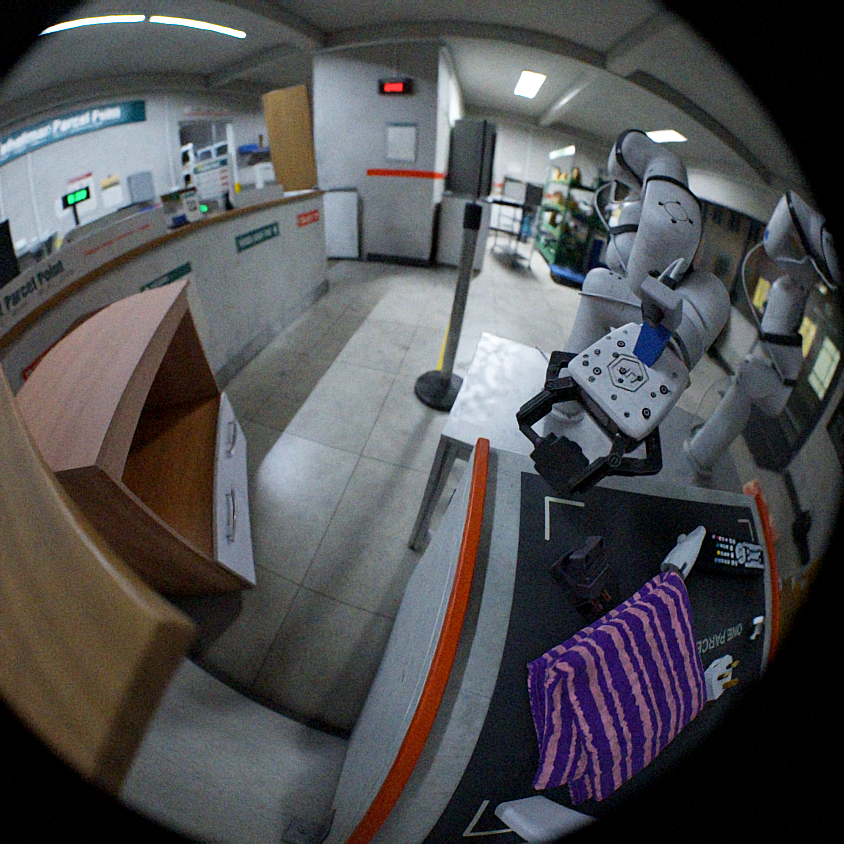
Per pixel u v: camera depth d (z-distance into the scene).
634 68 0.644
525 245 4.716
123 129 1.478
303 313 2.265
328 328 2.078
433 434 1.350
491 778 0.062
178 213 1.074
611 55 0.714
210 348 1.421
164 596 0.722
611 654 0.106
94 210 1.684
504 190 3.360
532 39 1.048
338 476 1.178
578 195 4.600
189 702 0.278
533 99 2.868
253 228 1.468
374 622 0.749
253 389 1.578
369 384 1.616
